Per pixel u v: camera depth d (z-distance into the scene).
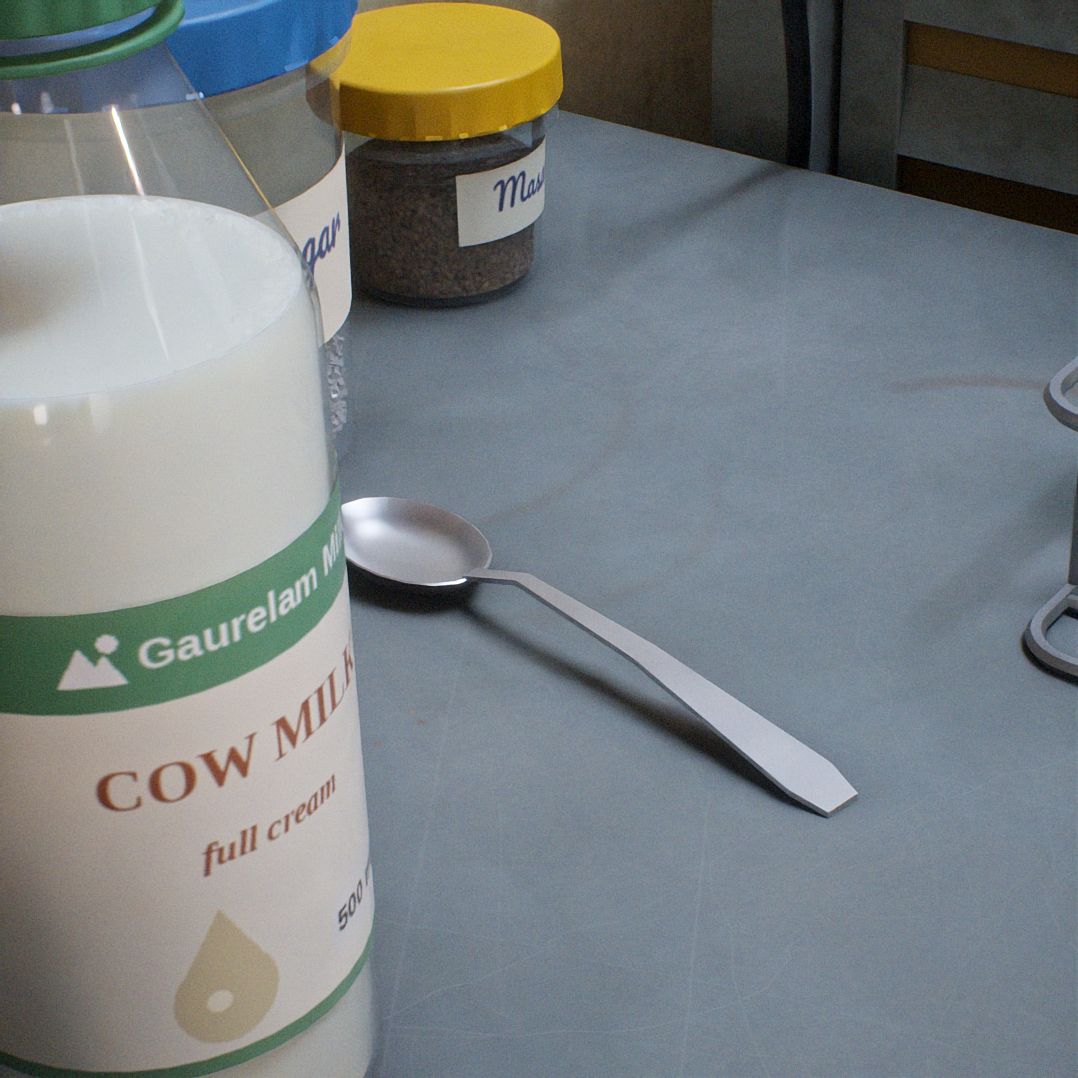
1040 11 0.696
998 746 0.478
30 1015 0.364
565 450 0.581
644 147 0.733
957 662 0.503
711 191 0.705
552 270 0.664
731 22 0.744
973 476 0.565
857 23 0.731
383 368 0.619
